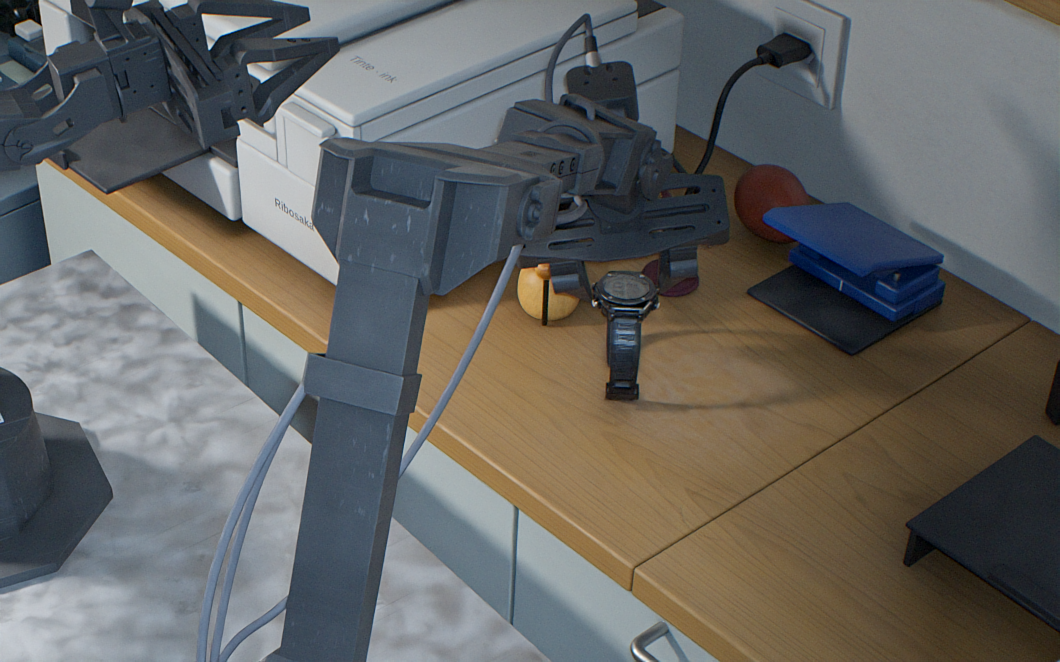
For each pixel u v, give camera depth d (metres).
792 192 1.434
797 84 1.473
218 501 1.315
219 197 1.528
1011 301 1.395
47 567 1.271
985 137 1.341
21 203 1.850
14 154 1.139
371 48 1.393
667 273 1.275
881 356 1.355
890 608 1.164
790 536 1.221
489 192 0.830
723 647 1.166
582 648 1.359
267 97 1.146
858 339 1.364
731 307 1.414
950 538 1.158
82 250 1.792
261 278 1.493
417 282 0.839
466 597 1.223
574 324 1.413
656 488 1.267
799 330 1.386
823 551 1.208
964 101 1.341
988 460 1.260
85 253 1.565
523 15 1.416
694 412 1.324
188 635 1.220
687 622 1.187
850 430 1.296
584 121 1.072
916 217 1.441
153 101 1.158
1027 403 1.302
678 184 1.229
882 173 1.450
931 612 1.158
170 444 1.367
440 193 0.823
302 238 1.457
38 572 1.271
